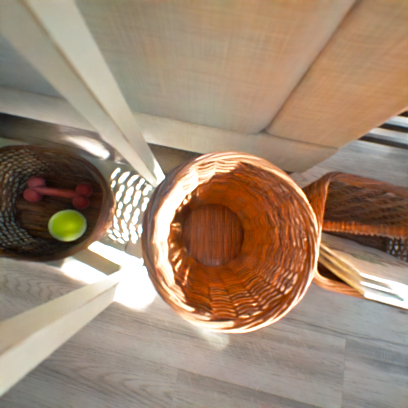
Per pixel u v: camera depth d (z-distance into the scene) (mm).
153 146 625
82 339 518
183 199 416
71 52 123
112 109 182
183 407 486
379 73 197
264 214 405
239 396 489
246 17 162
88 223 409
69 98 163
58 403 491
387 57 181
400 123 491
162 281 269
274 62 196
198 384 495
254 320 250
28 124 646
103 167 440
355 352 505
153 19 181
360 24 162
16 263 559
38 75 309
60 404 490
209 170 340
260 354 507
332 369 498
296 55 186
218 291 354
